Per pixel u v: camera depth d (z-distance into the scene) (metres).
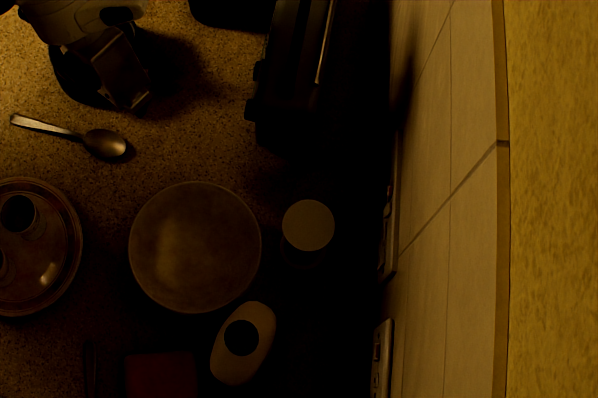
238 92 0.998
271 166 0.974
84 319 0.907
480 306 0.412
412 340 0.601
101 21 0.692
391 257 0.714
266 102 0.842
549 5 0.348
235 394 0.895
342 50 1.024
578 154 0.304
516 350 0.363
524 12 0.389
